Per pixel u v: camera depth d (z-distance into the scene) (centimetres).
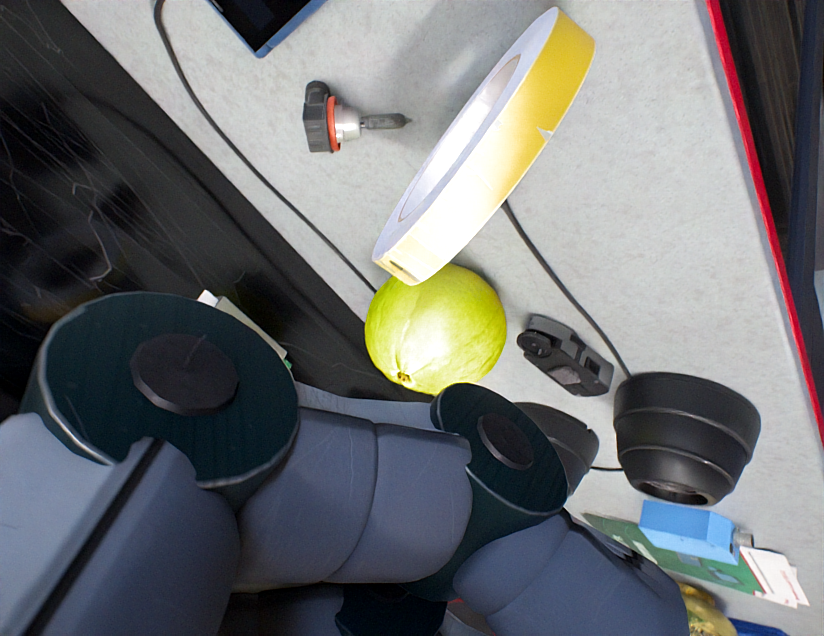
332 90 31.6
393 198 36.9
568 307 38.2
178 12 31.9
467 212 17.8
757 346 33.4
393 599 5.1
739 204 26.4
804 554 52.9
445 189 17.5
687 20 21.2
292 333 46.9
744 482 46.9
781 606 66.5
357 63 29.4
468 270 38.0
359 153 34.8
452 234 18.4
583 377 40.4
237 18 28.9
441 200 17.7
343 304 51.3
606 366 40.7
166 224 39.5
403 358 35.6
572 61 17.6
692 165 25.8
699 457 36.1
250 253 44.4
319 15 28.0
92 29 36.2
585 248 33.0
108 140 36.9
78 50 35.8
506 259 36.9
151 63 36.4
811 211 56.4
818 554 51.7
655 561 71.9
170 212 39.7
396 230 21.8
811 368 50.1
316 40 29.3
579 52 18.0
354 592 5.1
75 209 35.2
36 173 33.7
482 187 17.4
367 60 28.9
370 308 38.5
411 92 29.4
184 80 36.0
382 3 26.0
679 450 36.5
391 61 28.4
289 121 35.2
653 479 37.5
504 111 16.8
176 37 33.5
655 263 31.6
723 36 23.4
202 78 35.5
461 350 35.0
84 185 35.6
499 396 5.6
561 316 39.4
